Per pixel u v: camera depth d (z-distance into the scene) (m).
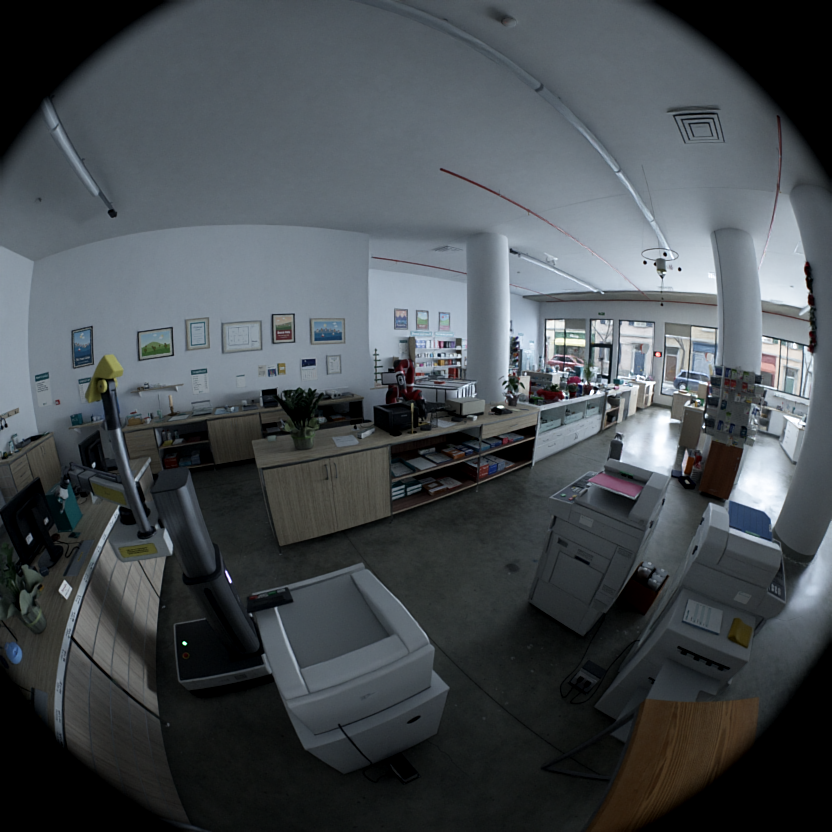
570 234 4.510
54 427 2.567
